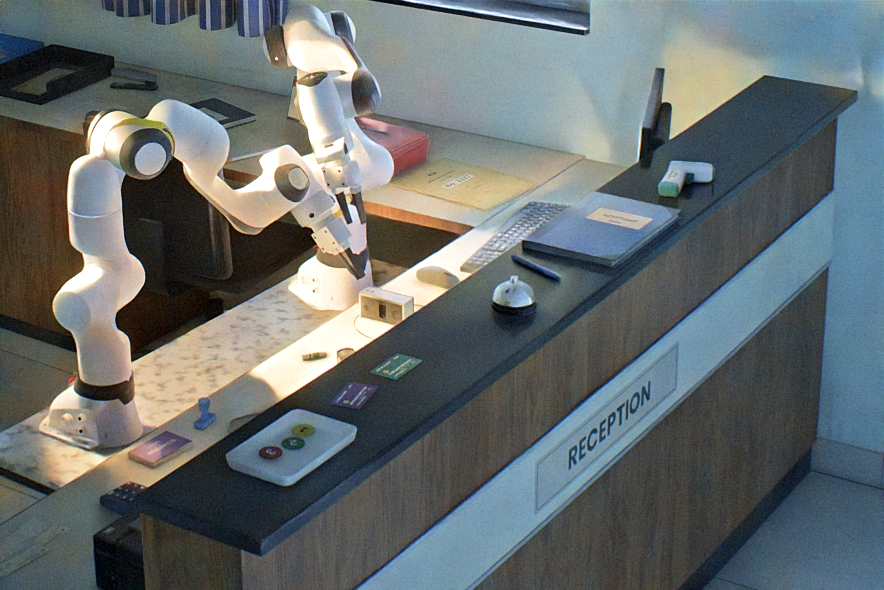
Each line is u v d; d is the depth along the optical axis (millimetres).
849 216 4874
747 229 4431
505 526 3674
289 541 3091
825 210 4822
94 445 4178
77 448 4188
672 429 4258
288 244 5581
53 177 5789
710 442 4451
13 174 5892
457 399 3353
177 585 3096
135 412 4228
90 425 4187
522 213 4890
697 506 4450
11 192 5917
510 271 3840
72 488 3732
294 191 4275
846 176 4853
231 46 5979
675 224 4021
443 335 3584
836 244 4915
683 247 4152
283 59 4746
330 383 3423
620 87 5192
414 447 3362
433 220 4951
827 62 4811
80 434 4213
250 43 5931
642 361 4061
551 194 5053
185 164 4187
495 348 3523
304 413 3286
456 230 4915
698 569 4554
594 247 3887
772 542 4779
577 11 5354
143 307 5989
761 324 4579
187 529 3027
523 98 5387
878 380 4930
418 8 5501
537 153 5338
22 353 6005
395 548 3362
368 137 5279
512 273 3831
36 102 5909
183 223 5311
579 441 3875
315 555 3159
